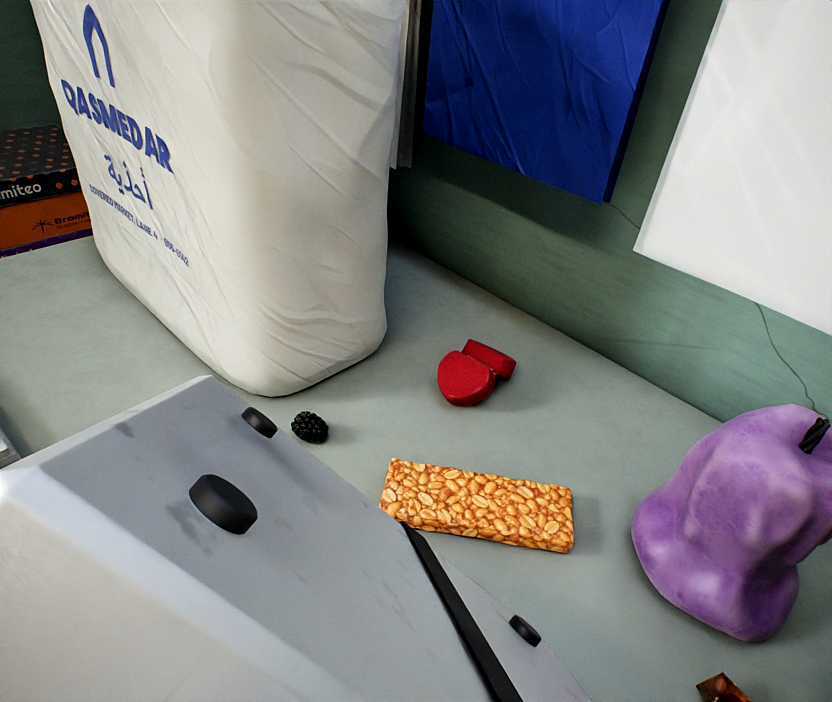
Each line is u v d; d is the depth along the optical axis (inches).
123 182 17.23
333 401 17.42
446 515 13.83
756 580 12.13
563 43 15.19
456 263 24.22
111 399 16.67
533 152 16.99
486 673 2.45
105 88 15.42
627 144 17.16
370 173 15.03
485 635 3.20
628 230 18.20
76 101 17.14
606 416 17.97
